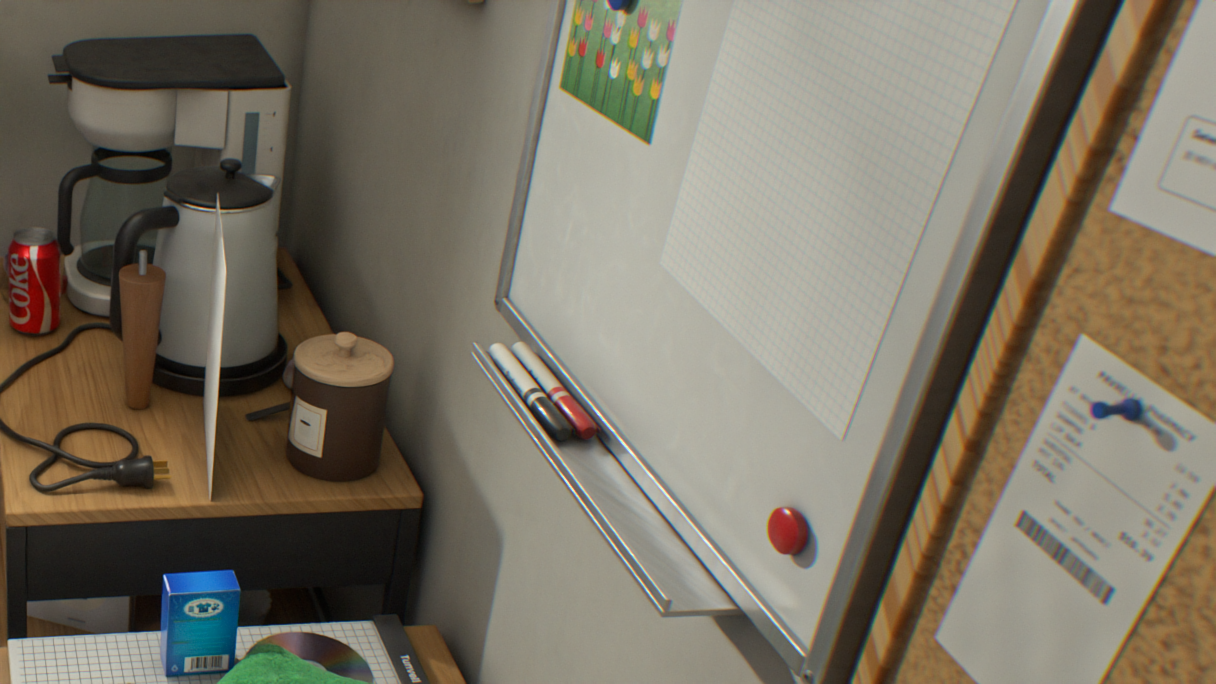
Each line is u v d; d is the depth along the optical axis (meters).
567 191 1.107
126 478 1.439
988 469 0.690
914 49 0.729
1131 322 0.612
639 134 0.994
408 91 1.498
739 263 0.879
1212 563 0.583
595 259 1.065
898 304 0.744
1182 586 0.596
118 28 1.865
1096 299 0.628
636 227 1.003
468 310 1.351
